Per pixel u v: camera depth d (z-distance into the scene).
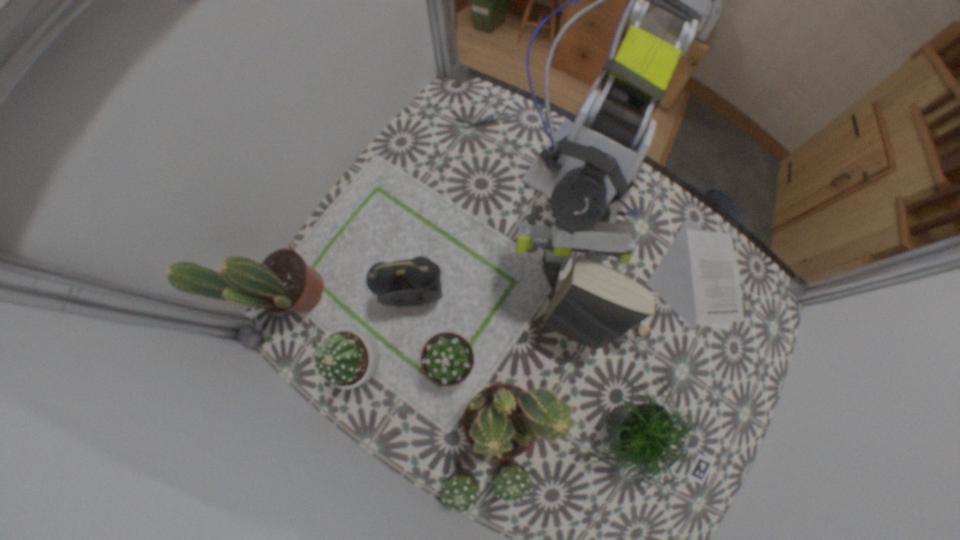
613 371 0.521
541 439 0.494
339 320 0.549
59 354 0.136
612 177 0.273
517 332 0.539
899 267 0.261
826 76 0.948
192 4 0.178
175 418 0.227
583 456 0.483
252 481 0.244
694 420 0.488
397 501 0.395
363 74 0.500
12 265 0.106
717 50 1.388
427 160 0.635
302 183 0.536
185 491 0.164
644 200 0.606
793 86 1.173
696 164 1.641
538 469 0.480
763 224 1.536
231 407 0.330
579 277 0.354
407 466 0.484
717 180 1.613
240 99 0.320
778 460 0.389
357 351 0.440
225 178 0.371
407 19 0.489
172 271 0.277
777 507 0.322
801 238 1.211
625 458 0.390
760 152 1.688
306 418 0.456
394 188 0.615
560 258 0.407
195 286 0.313
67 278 0.175
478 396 0.409
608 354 0.529
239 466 0.249
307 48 0.362
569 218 0.303
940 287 0.185
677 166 1.634
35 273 0.130
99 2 0.098
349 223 0.598
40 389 0.099
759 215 1.552
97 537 0.071
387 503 0.375
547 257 0.411
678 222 0.593
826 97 1.038
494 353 0.531
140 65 0.170
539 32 1.959
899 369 0.222
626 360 0.525
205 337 0.420
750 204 1.572
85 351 0.169
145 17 0.144
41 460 0.071
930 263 0.200
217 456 0.235
